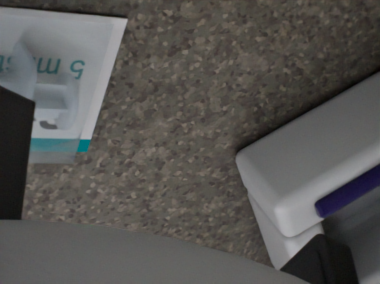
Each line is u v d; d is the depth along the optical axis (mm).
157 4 243
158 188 283
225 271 65
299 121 287
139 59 251
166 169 280
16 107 88
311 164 273
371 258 316
